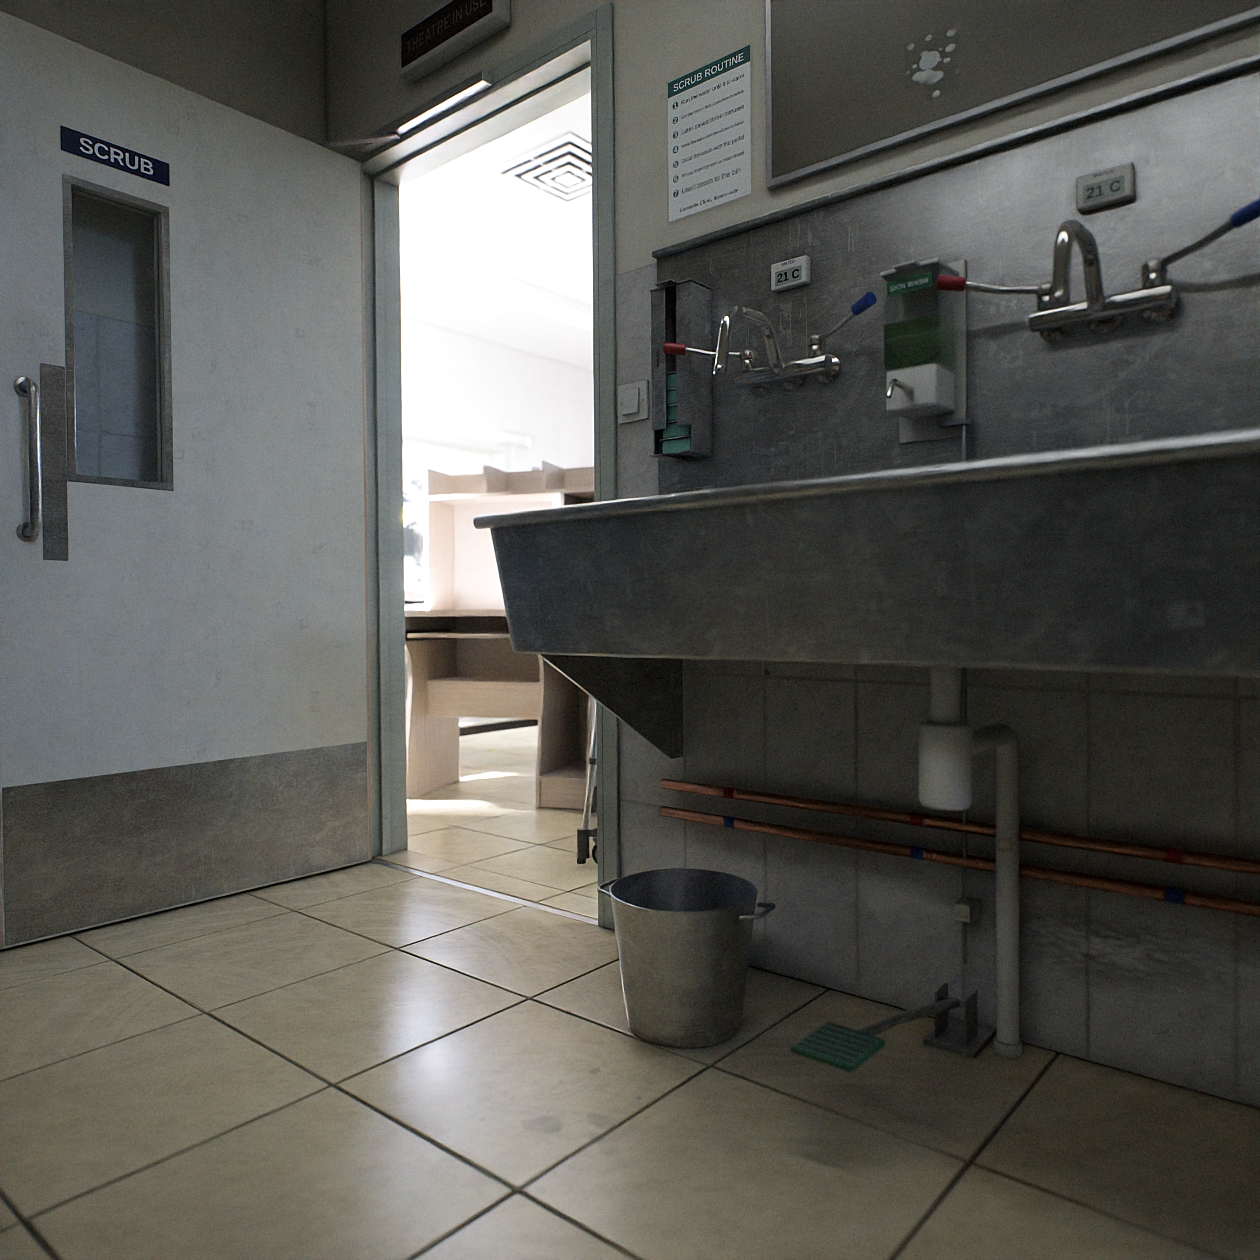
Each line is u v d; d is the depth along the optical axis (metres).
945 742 1.298
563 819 3.321
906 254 1.670
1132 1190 1.172
